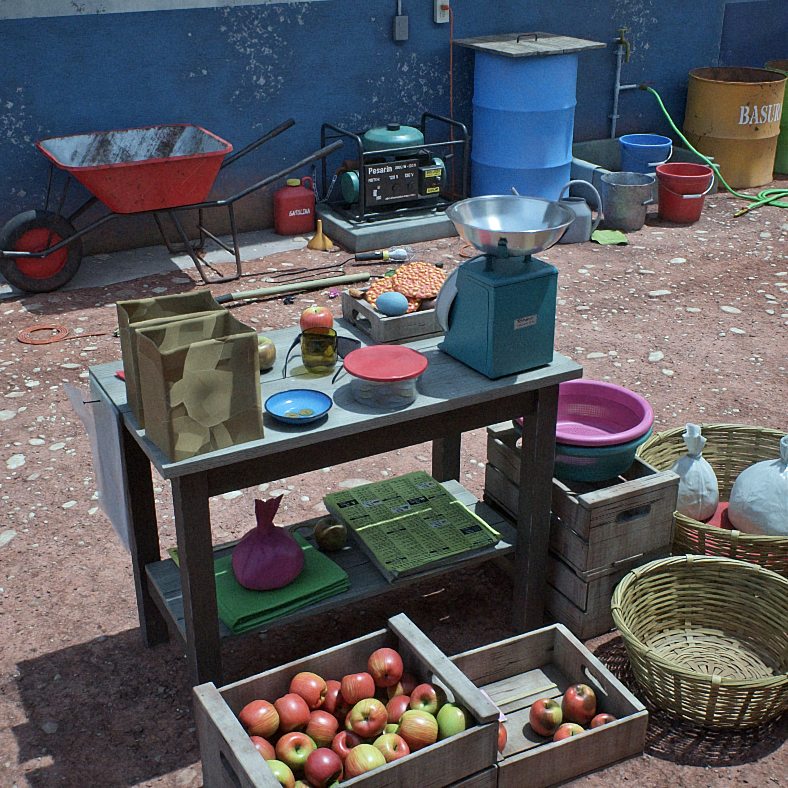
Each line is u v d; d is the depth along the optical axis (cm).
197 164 478.3
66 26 495.9
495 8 594.7
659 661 237.1
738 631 271.8
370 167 538.3
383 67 577.0
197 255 541.3
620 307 478.5
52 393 401.4
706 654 270.1
